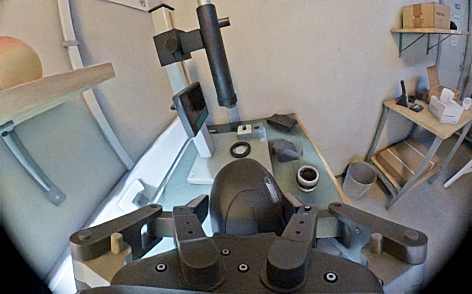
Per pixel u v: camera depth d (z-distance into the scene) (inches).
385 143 30.81
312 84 26.12
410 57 20.13
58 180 4.48
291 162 16.60
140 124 14.97
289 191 12.69
